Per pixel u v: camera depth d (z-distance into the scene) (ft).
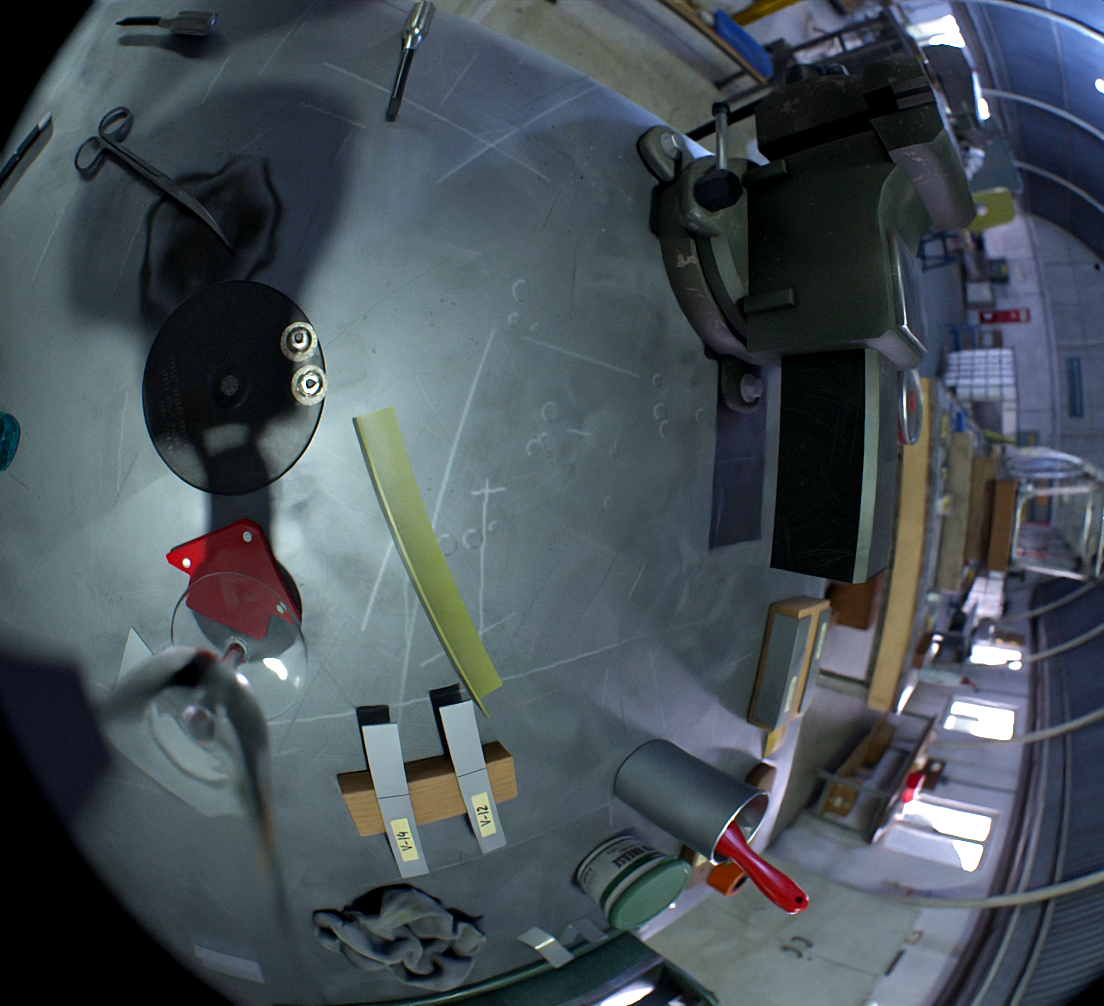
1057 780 5.953
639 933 1.144
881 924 3.654
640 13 4.769
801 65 1.154
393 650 0.721
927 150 0.780
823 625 1.709
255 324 0.524
